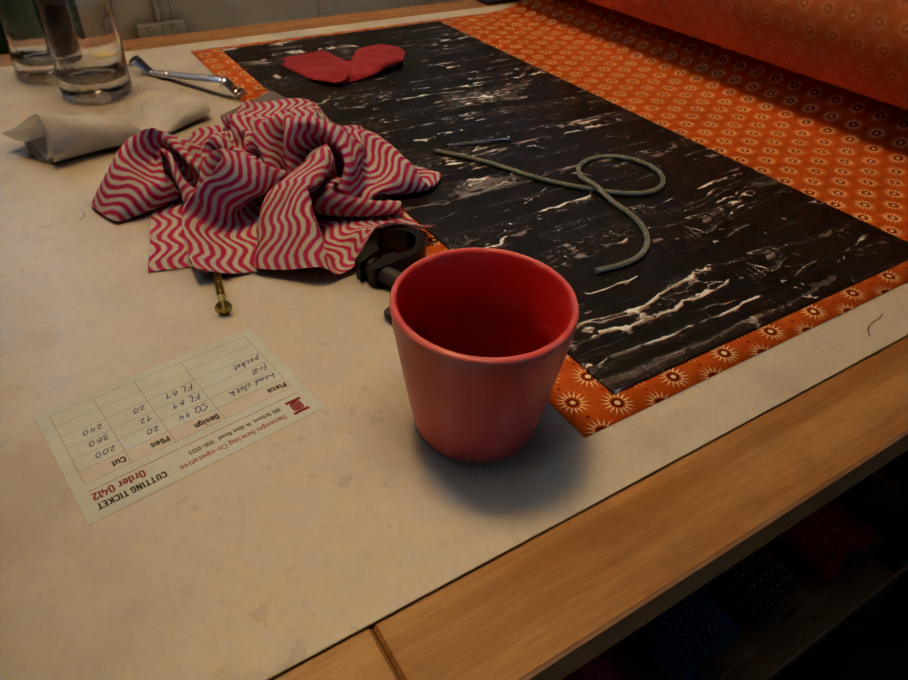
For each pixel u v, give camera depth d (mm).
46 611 336
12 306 527
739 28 876
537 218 654
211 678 314
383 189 660
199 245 575
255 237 610
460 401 371
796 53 828
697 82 975
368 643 329
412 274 410
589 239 626
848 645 1275
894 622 1314
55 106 846
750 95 927
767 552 1060
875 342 524
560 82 962
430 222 642
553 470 416
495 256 430
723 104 917
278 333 511
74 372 471
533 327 434
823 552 1075
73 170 711
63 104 852
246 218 634
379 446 427
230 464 412
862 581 1123
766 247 624
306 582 353
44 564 356
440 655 325
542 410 411
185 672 315
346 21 1189
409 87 928
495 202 677
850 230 654
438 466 416
